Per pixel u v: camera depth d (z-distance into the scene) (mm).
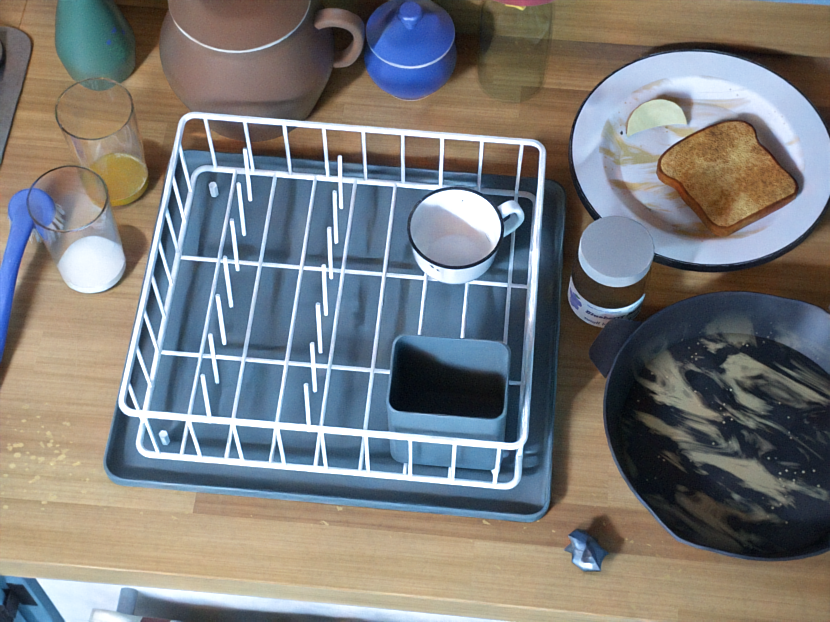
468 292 1373
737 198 1413
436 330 1377
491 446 1201
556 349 1350
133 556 1274
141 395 1346
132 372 1356
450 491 1298
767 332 1364
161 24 1562
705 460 1309
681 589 1257
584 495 1299
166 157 1479
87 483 1307
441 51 1446
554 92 1517
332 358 1339
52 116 1503
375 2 1524
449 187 1354
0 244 1429
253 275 1407
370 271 1409
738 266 1383
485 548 1275
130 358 1240
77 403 1345
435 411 1307
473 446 1233
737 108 1488
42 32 1556
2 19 1565
